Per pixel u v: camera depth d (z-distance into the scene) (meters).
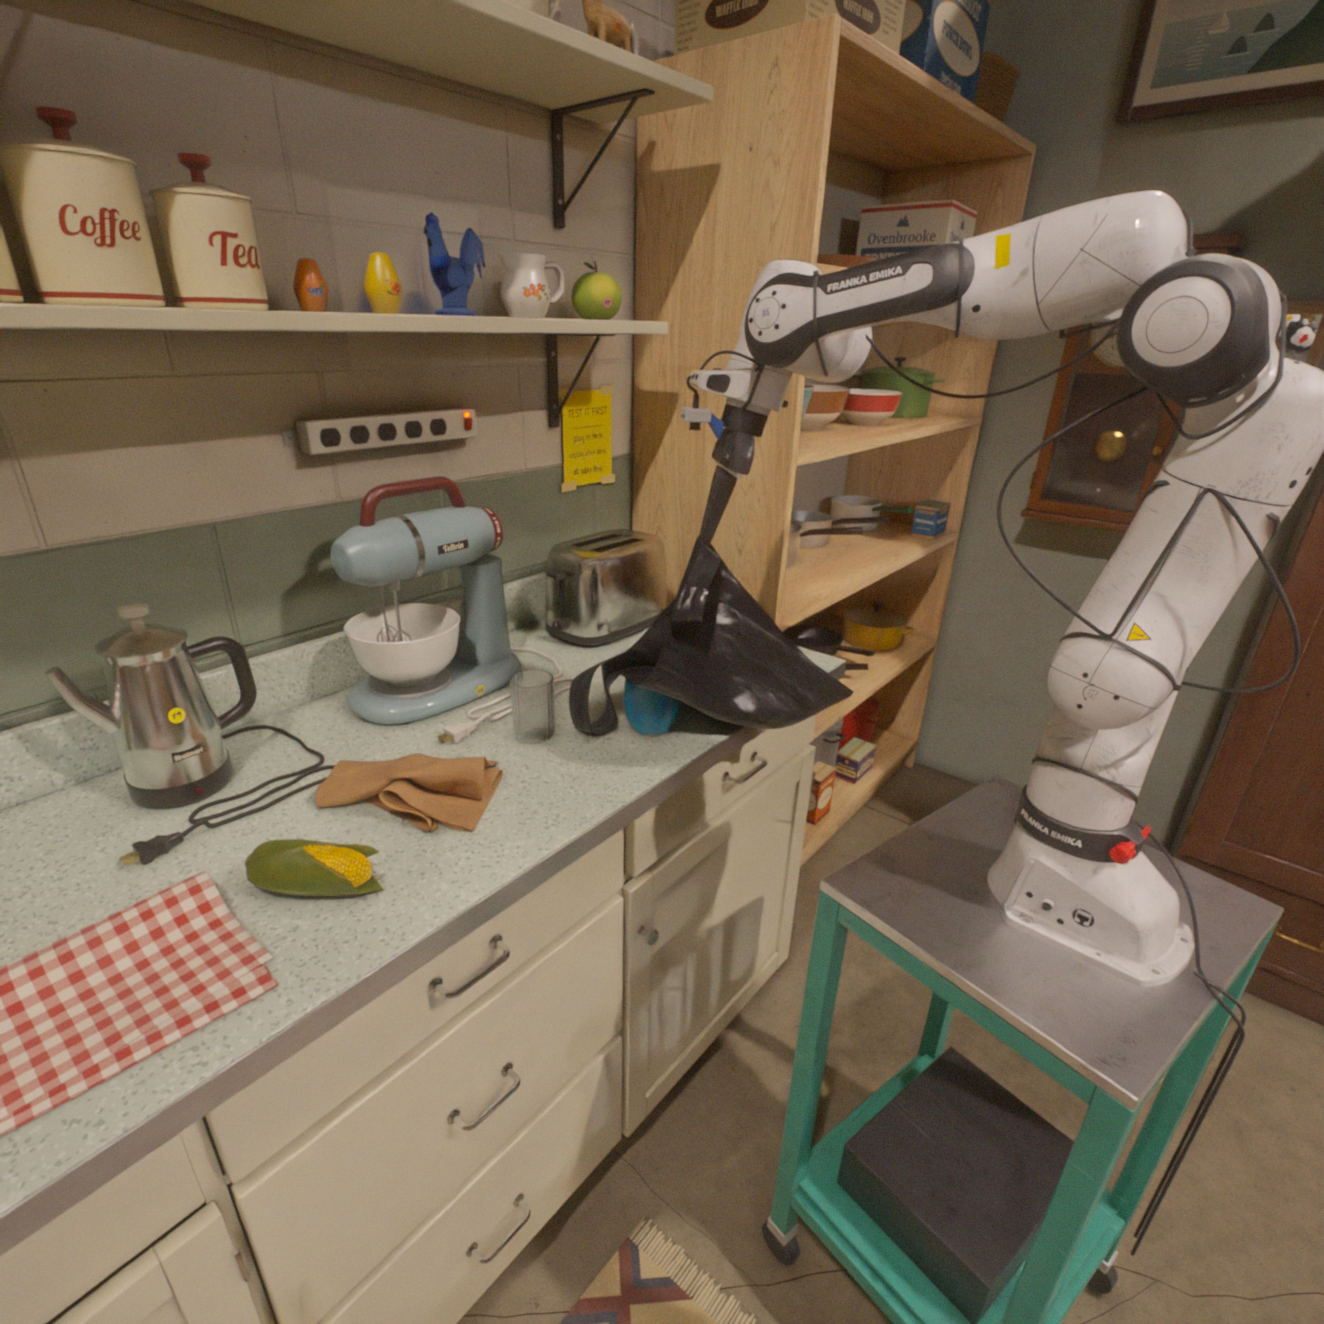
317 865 0.809
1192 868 1.001
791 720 1.163
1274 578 0.663
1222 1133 1.526
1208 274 0.599
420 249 1.214
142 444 0.998
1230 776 1.701
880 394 1.921
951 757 2.732
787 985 1.857
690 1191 1.409
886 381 2.152
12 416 0.890
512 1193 1.133
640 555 1.509
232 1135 0.708
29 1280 0.618
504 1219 1.136
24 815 0.966
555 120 1.326
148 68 0.894
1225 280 0.594
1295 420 0.632
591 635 1.479
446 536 1.184
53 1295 0.638
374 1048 0.820
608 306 1.370
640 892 1.169
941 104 1.572
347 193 1.105
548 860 0.910
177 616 1.092
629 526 1.812
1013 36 1.975
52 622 0.978
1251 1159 1.479
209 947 0.755
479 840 0.932
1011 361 2.213
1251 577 2.005
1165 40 1.776
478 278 1.309
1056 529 2.274
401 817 0.970
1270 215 1.770
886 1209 1.130
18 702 0.974
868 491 2.569
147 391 0.985
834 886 0.959
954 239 1.990
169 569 1.066
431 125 1.171
